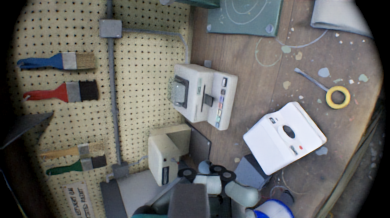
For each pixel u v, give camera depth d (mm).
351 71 287
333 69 315
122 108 697
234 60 545
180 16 674
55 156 576
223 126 590
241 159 574
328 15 284
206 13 631
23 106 506
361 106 279
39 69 497
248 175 505
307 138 346
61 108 576
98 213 829
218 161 685
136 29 591
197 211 55
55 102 559
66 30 499
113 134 718
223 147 647
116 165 762
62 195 692
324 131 345
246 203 102
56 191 671
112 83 622
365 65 263
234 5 496
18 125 455
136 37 621
